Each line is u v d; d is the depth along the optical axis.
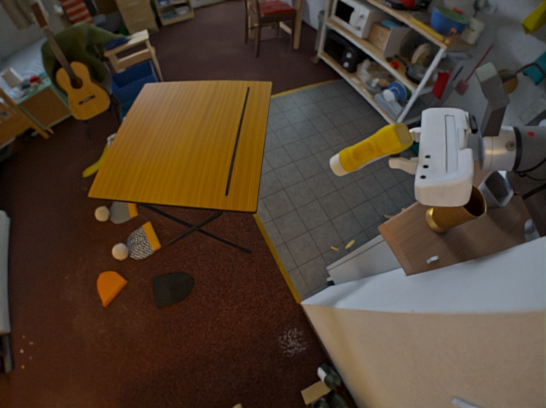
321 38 1.875
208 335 1.094
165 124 0.771
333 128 1.733
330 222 1.390
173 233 1.343
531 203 0.231
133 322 1.098
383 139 0.293
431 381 0.230
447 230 0.435
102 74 1.585
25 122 1.469
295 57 2.196
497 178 0.451
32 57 1.740
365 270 0.747
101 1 2.089
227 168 0.686
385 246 0.580
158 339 1.068
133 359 1.006
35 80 1.351
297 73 2.056
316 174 1.540
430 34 0.981
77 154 1.623
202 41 2.379
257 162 0.697
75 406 0.836
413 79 1.269
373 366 0.439
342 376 0.904
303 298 1.192
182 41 2.402
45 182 1.499
